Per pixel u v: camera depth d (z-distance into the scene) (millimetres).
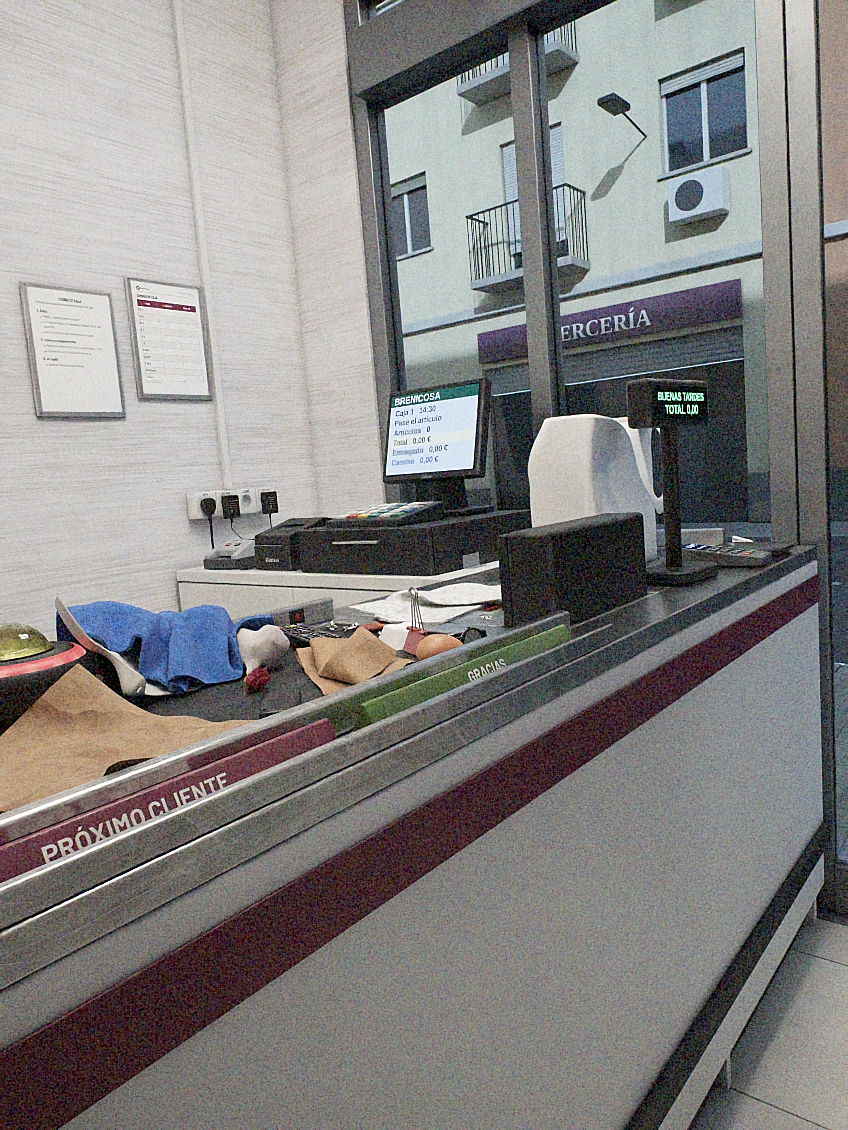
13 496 1903
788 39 1626
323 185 2445
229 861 521
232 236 2384
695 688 1154
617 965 967
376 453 2462
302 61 2428
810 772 1661
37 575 1949
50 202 1962
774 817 1466
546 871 834
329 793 590
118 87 2096
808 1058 1398
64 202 1989
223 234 2359
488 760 750
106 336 2066
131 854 469
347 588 1810
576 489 1582
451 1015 710
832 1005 1525
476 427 1896
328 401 2562
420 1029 676
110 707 772
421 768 677
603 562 1147
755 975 1390
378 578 1743
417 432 2013
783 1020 1496
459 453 1920
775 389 1737
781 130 1658
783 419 1735
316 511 2660
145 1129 476
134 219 2137
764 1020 1500
